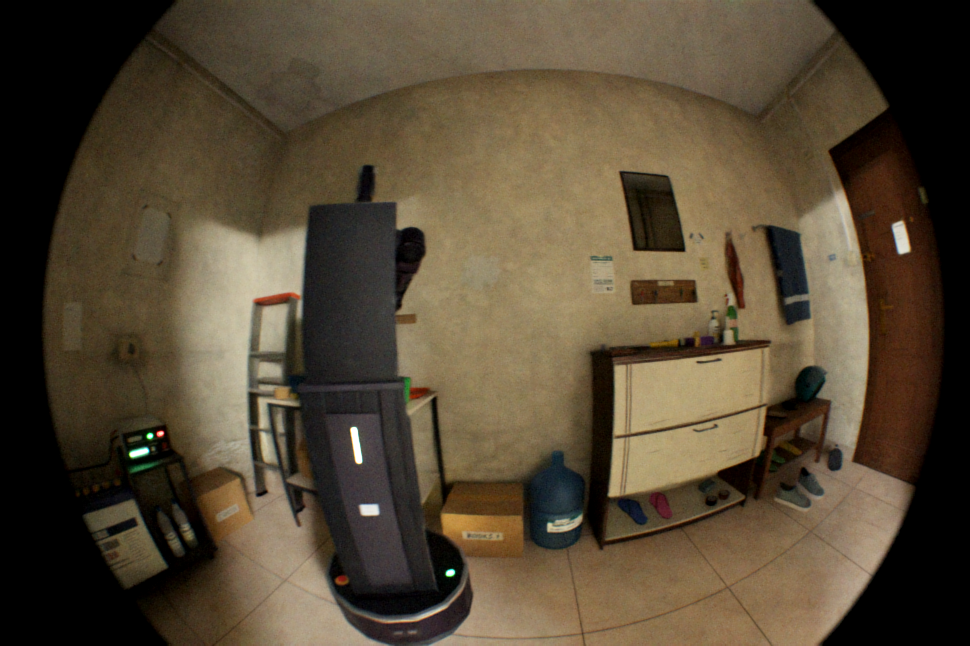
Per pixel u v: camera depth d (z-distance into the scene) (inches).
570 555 38.99
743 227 49.94
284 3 17.54
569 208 54.28
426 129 57.86
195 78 18.94
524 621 24.82
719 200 50.78
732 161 50.24
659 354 38.42
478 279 55.52
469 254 55.86
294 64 37.92
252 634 10.08
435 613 20.64
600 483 44.00
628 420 38.77
